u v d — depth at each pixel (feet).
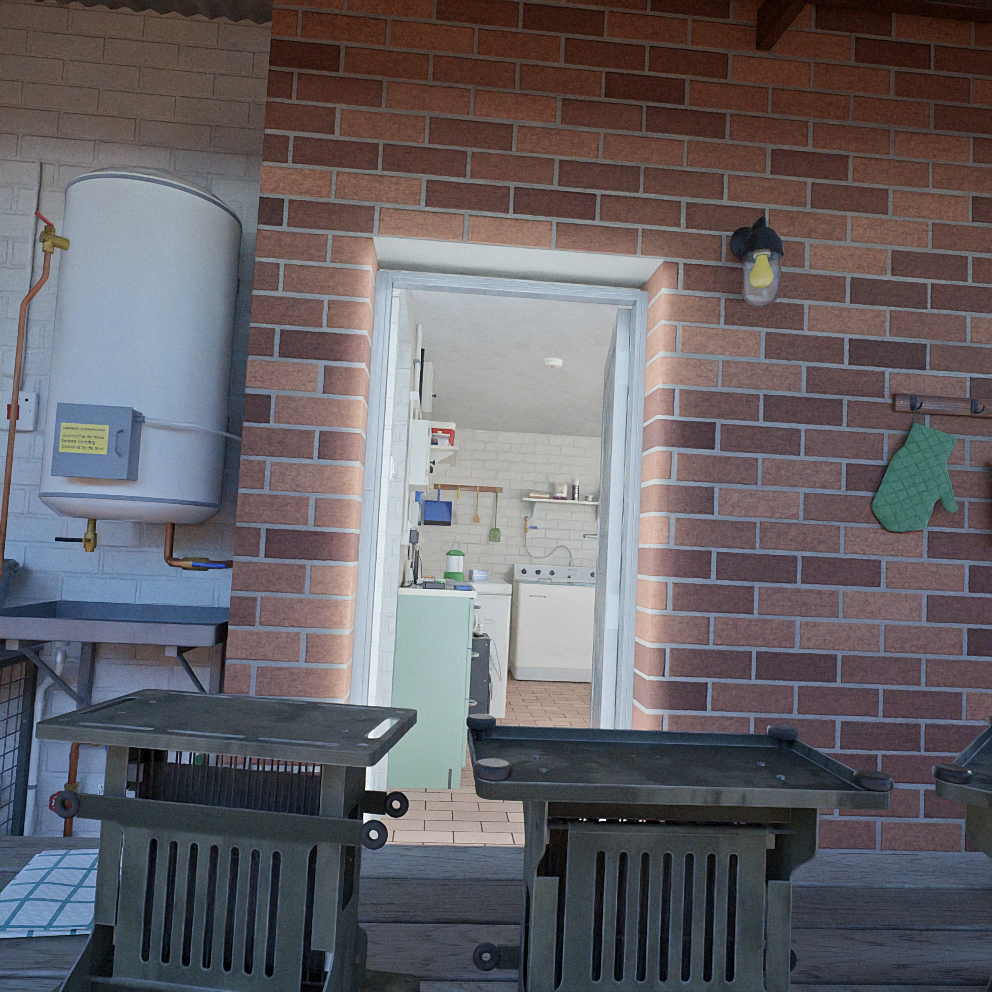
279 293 6.277
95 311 6.105
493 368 14.530
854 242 6.695
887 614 6.519
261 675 6.087
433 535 21.923
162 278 6.228
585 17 6.625
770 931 1.544
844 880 2.646
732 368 6.541
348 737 1.552
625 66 6.627
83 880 2.284
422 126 6.454
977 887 2.656
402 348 11.064
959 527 6.615
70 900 2.151
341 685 6.130
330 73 6.420
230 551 7.563
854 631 6.487
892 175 6.760
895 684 6.488
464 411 19.305
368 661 6.592
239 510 6.149
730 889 1.599
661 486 6.431
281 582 6.142
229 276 6.794
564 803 1.528
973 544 6.616
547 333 12.009
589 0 6.637
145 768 1.709
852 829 6.385
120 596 7.457
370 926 2.164
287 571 6.150
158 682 7.437
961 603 6.576
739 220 6.625
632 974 1.504
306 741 1.507
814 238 6.669
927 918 2.390
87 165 7.678
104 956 1.656
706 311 6.553
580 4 6.628
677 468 6.451
